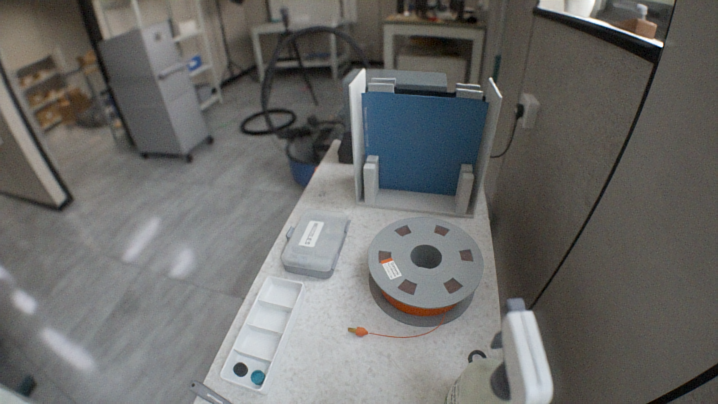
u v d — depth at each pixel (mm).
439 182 682
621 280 346
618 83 371
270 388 390
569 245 529
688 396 173
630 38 314
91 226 1617
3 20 2352
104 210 1747
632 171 344
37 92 3226
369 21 3672
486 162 554
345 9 3545
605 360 340
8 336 924
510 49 1025
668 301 243
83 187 2017
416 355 427
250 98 3220
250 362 418
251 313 465
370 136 631
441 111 554
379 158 669
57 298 1158
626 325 313
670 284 245
